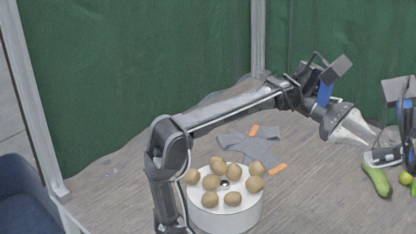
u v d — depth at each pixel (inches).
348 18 66.27
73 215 58.25
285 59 78.23
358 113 47.26
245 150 66.12
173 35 67.06
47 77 55.87
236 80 79.73
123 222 57.12
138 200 59.91
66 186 62.34
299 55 74.87
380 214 56.07
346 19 66.52
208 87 77.17
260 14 74.38
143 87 67.99
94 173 64.13
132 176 63.40
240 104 43.72
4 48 51.33
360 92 69.41
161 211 45.09
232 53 76.22
